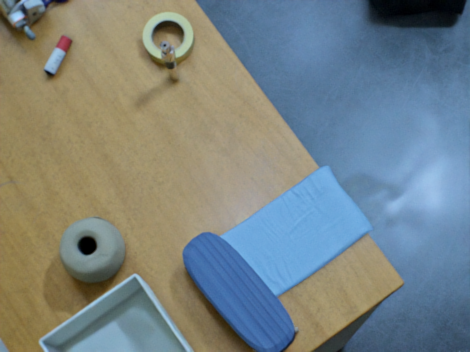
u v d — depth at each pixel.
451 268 1.997
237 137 1.158
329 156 2.045
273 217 1.135
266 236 1.130
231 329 1.107
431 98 2.077
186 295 1.115
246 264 1.071
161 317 1.105
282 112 2.065
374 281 1.122
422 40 2.106
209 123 1.161
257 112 1.165
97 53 1.178
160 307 1.040
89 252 1.124
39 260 1.121
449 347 1.961
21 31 1.182
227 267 1.070
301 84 2.079
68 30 1.184
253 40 2.099
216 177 1.146
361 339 1.962
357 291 1.119
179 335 1.031
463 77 2.089
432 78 2.087
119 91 1.168
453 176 2.040
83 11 1.190
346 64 2.091
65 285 1.115
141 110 1.163
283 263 1.123
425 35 2.109
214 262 1.071
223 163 1.150
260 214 1.136
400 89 2.081
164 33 1.185
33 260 1.121
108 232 1.062
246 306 1.061
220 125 1.161
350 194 2.028
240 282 1.067
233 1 2.119
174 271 1.121
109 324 1.102
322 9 2.118
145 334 1.100
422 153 2.050
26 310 1.108
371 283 1.122
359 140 2.054
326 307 1.115
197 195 1.141
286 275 1.120
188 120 1.161
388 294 1.120
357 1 2.124
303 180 1.146
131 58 1.177
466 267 1.998
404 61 2.095
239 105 1.166
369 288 1.120
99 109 1.162
